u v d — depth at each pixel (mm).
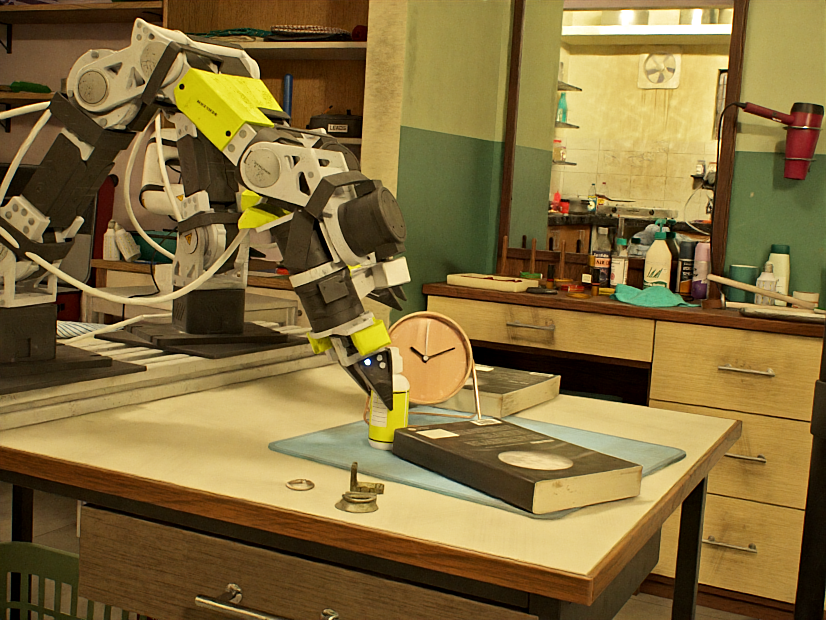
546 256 3128
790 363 2467
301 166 974
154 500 903
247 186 1002
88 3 3531
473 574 775
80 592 987
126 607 964
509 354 3229
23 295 1129
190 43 1075
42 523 2967
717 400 2547
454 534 811
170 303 2546
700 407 2567
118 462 952
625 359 2659
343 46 3122
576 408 1317
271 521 851
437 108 2840
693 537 1290
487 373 1366
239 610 867
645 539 877
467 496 900
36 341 1116
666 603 2657
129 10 3507
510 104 3141
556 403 1340
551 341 2722
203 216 1345
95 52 1038
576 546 800
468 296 2798
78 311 3756
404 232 1007
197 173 1360
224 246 1356
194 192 1366
